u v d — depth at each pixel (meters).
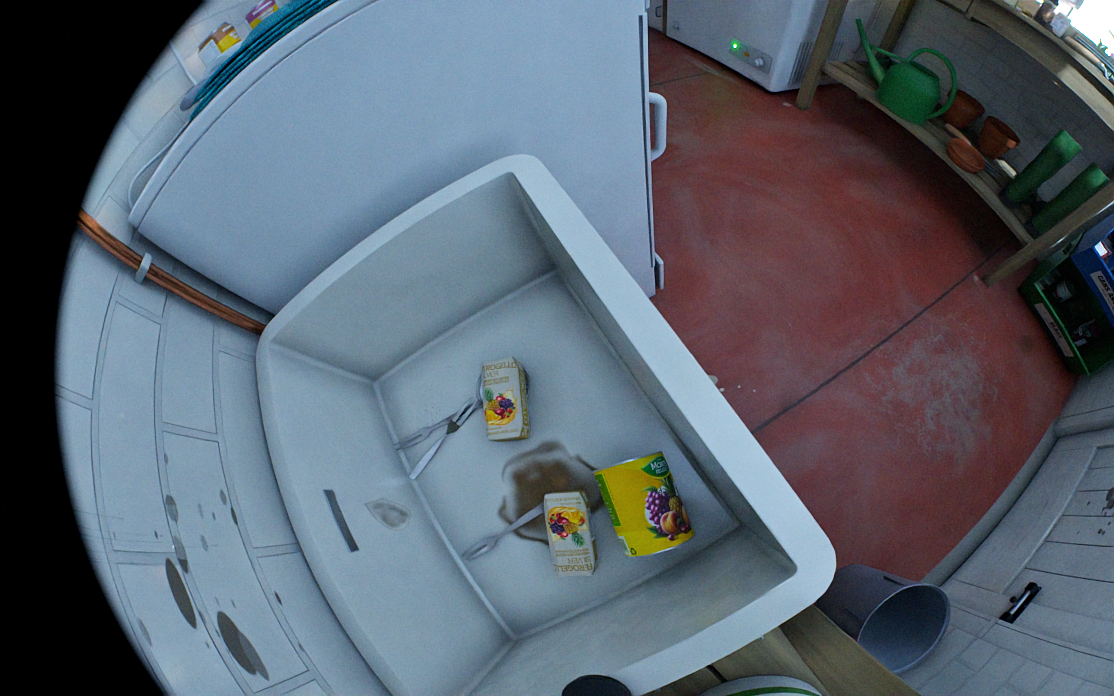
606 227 0.567
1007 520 0.758
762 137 1.136
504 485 0.403
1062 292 0.957
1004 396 0.903
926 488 0.823
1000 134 0.771
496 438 0.378
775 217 1.026
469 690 0.215
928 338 0.941
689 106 1.177
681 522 0.345
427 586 0.290
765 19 0.890
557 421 0.427
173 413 0.102
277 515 0.184
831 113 1.220
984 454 0.851
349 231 0.279
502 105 0.272
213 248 0.148
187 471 0.101
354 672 0.146
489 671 0.258
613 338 0.368
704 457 0.291
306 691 0.088
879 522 0.797
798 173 1.089
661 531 0.330
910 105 0.847
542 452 0.416
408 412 0.420
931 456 0.847
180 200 0.081
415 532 0.335
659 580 0.354
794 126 1.170
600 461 0.417
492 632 0.324
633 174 0.482
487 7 0.162
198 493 0.105
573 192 0.452
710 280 0.955
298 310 0.245
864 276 0.984
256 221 0.177
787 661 0.287
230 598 0.085
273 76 0.086
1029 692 0.229
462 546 0.377
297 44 0.079
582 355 0.451
